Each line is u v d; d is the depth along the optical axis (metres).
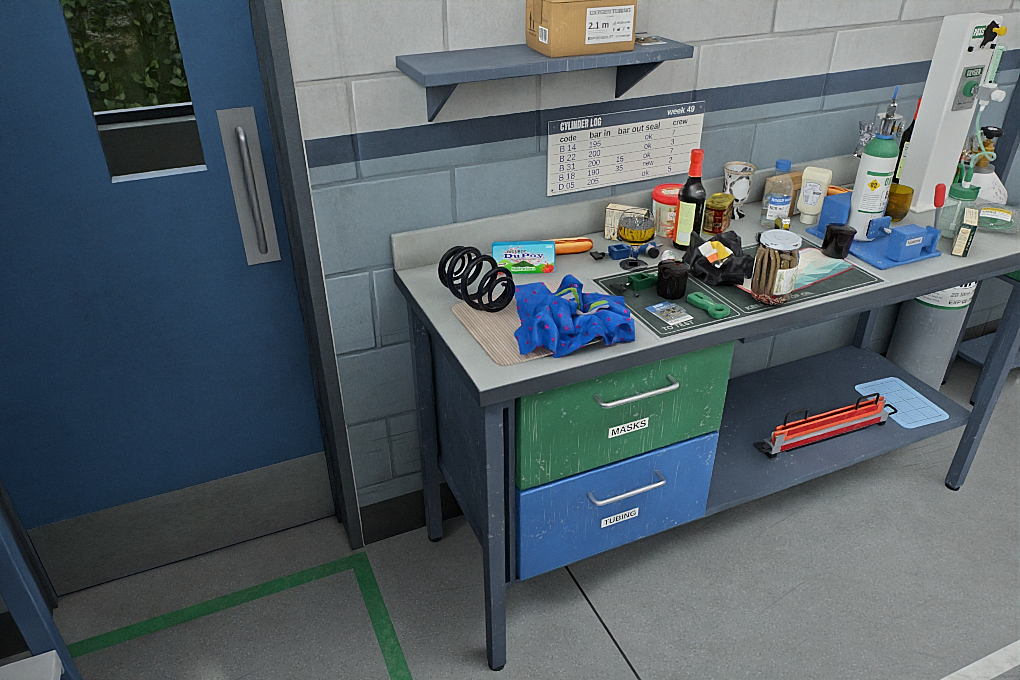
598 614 2.076
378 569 2.217
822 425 2.230
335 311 1.874
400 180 1.778
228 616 2.082
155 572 2.215
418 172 1.788
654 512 1.858
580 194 1.997
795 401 2.442
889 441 2.268
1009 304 2.646
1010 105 2.492
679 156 2.057
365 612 2.089
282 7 1.503
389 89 1.666
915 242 1.830
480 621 2.060
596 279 1.803
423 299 1.728
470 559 2.246
